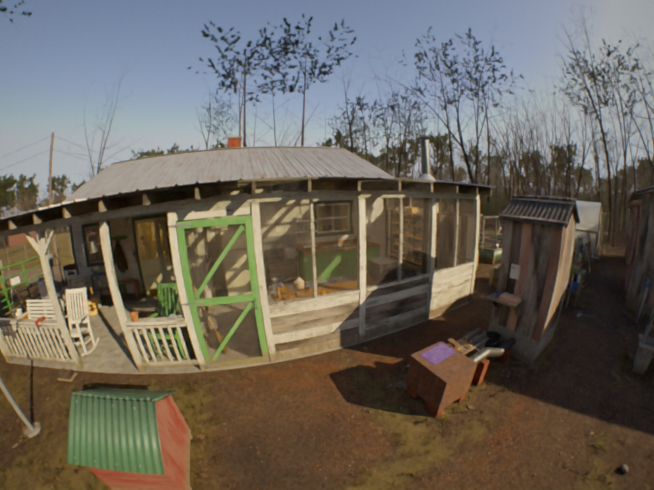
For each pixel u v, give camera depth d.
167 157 7.279
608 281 3.816
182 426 1.472
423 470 1.287
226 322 4.171
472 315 3.994
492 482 0.936
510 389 1.968
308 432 1.870
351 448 1.655
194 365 2.779
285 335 3.106
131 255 4.788
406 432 1.778
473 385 2.241
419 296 3.926
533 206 2.497
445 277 4.121
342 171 7.094
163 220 3.956
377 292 3.561
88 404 0.845
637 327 1.719
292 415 2.103
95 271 4.205
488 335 2.910
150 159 7.047
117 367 2.260
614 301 2.818
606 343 1.866
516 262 2.593
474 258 4.401
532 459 0.968
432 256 3.881
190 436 1.539
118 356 2.511
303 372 2.874
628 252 4.179
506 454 1.155
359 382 2.646
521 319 2.482
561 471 0.693
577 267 3.267
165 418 1.229
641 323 1.732
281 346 3.106
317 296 3.251
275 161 7.296
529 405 1.610
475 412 1.816
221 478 1.184
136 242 4.802
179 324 2.545
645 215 1.951
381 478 1.281
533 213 2.387
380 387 2.520
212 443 1.563
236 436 1.719
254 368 2.910
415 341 3.451
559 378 1.773
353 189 2.956
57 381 1.425
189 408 1.968
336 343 3.430
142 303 4.610
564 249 2.042
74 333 2.075
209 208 2.543
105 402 0.938
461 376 1.881
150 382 2.210
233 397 2.294
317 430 1.899
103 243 2.014
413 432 1.761
